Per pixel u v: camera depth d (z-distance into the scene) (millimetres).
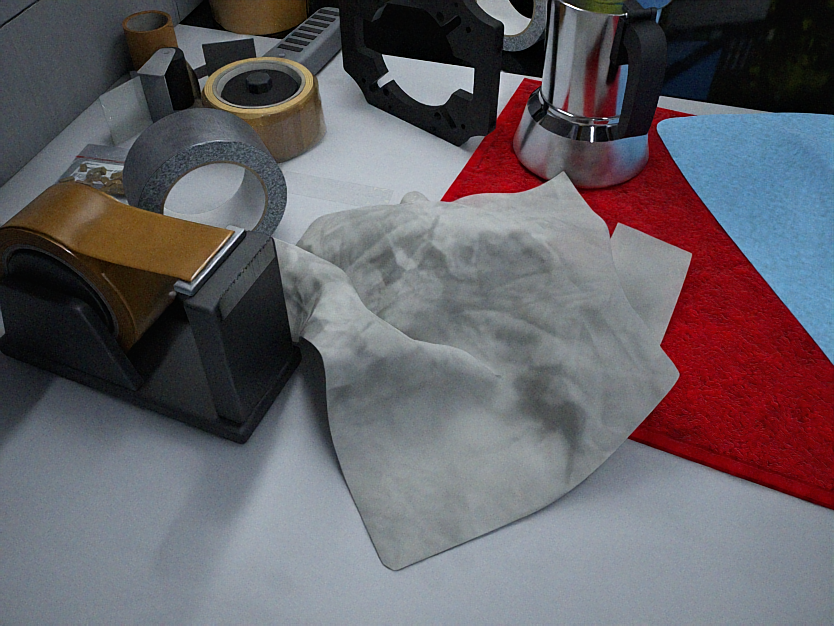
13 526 460
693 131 731
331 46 822
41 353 523
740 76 811
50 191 480
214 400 478
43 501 471
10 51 662
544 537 454
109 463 490
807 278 594
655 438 496
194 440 501
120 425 510
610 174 662
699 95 786
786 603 426
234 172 699
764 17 927
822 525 458
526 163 685
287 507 468
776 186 673
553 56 623
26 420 513
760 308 574
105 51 780
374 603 427
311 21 824
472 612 423
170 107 731
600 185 665
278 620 421
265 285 460
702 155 705
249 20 864
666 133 729
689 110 766
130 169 559
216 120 560
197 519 463
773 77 809
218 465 488
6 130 676
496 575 438
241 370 463
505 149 715
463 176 687
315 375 538
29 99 694
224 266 436
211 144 539
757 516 462
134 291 470
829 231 629
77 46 740
